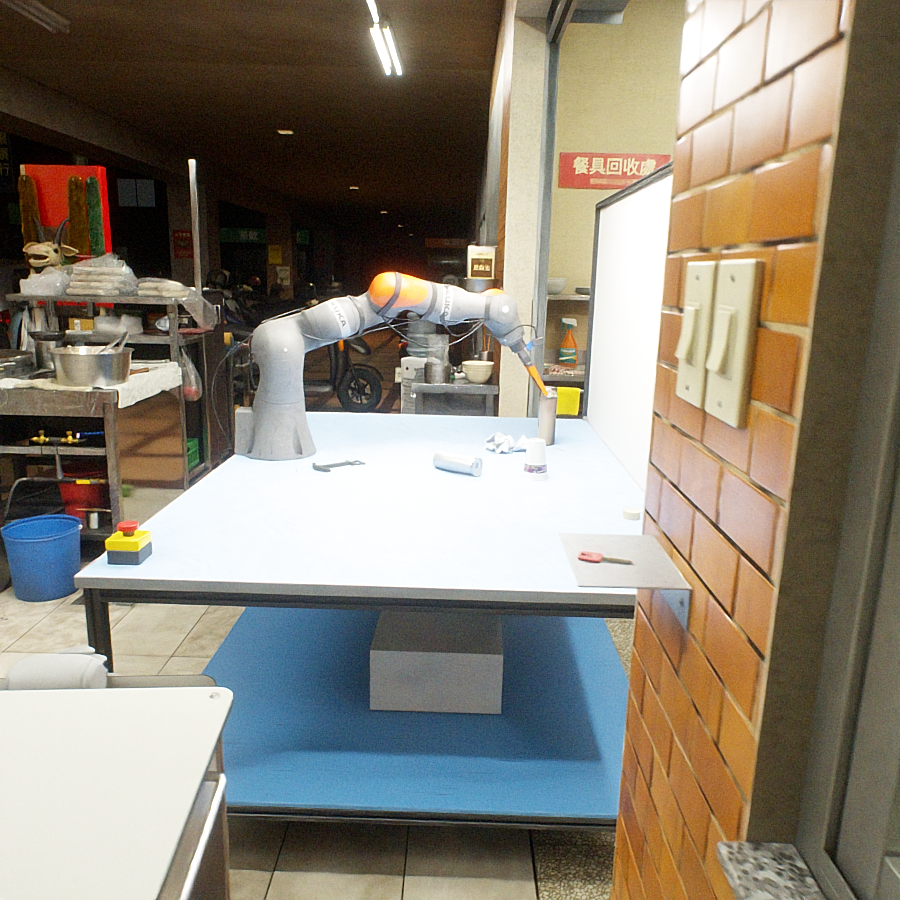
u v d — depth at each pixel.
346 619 2.492
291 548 1.690
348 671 2.168
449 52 5.780
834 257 0.443
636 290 2.394
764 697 0.508
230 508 1.962
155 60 6.208
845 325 0.452
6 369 3.358
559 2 3.204
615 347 2.710
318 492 2.124
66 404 3.277
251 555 1.643
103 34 5.546
